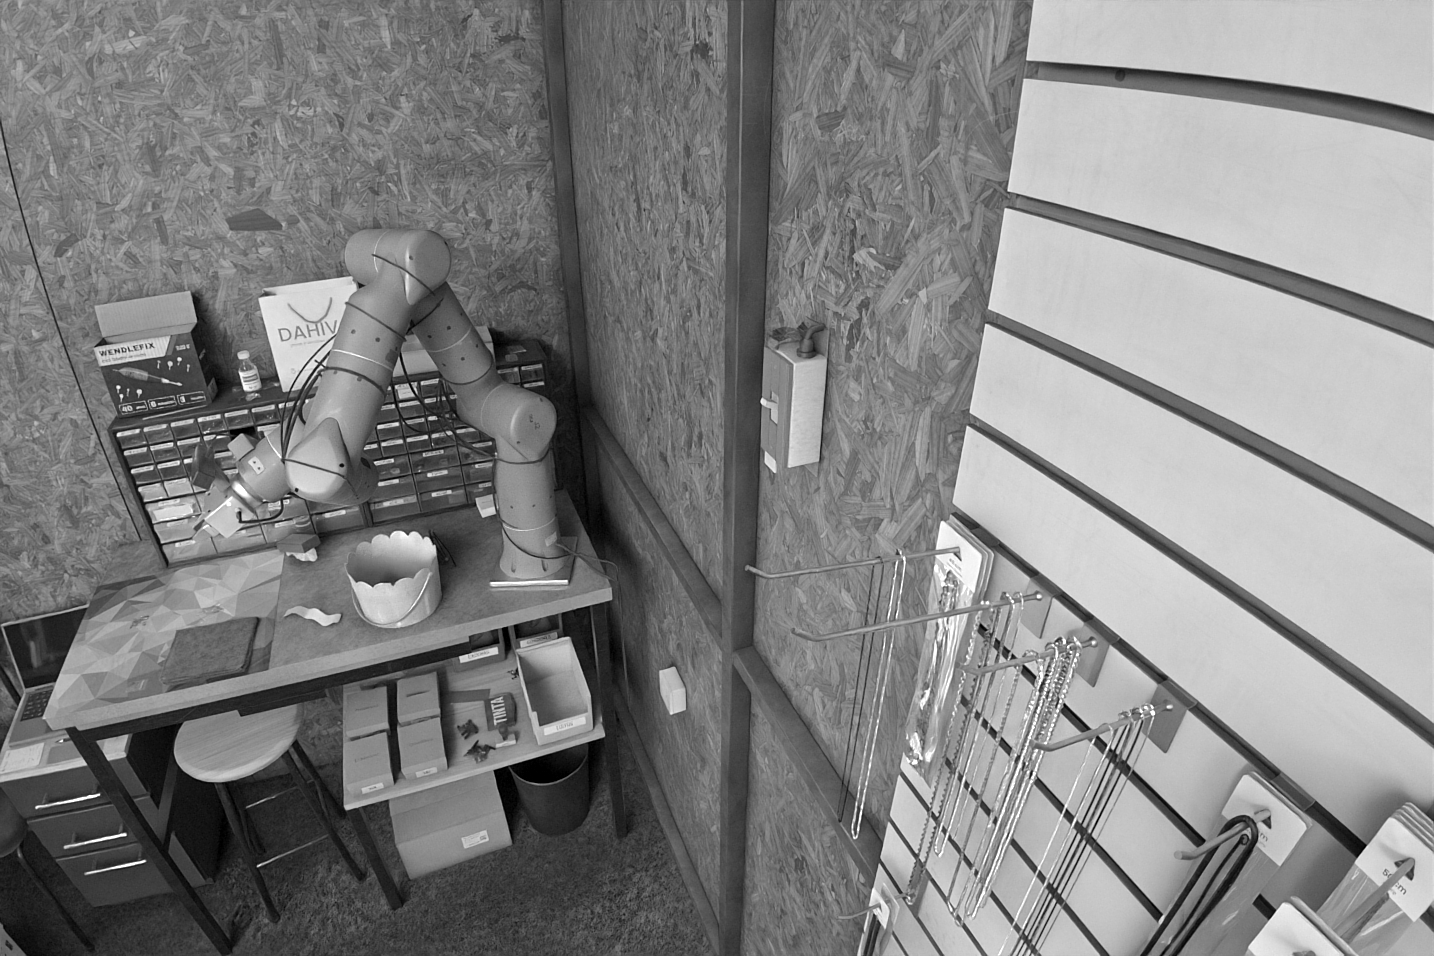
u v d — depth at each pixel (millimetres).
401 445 1857
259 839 2022
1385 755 305
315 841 1866
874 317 714
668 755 2016
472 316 1882
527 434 1495
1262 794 356
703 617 1321
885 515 762
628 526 1939
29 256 1425
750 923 1561
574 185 1784
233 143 1501
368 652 1492
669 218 1201
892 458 731
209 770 1603
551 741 1867
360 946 1831
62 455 1632
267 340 1715
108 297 1531
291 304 1589
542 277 1904
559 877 2033
